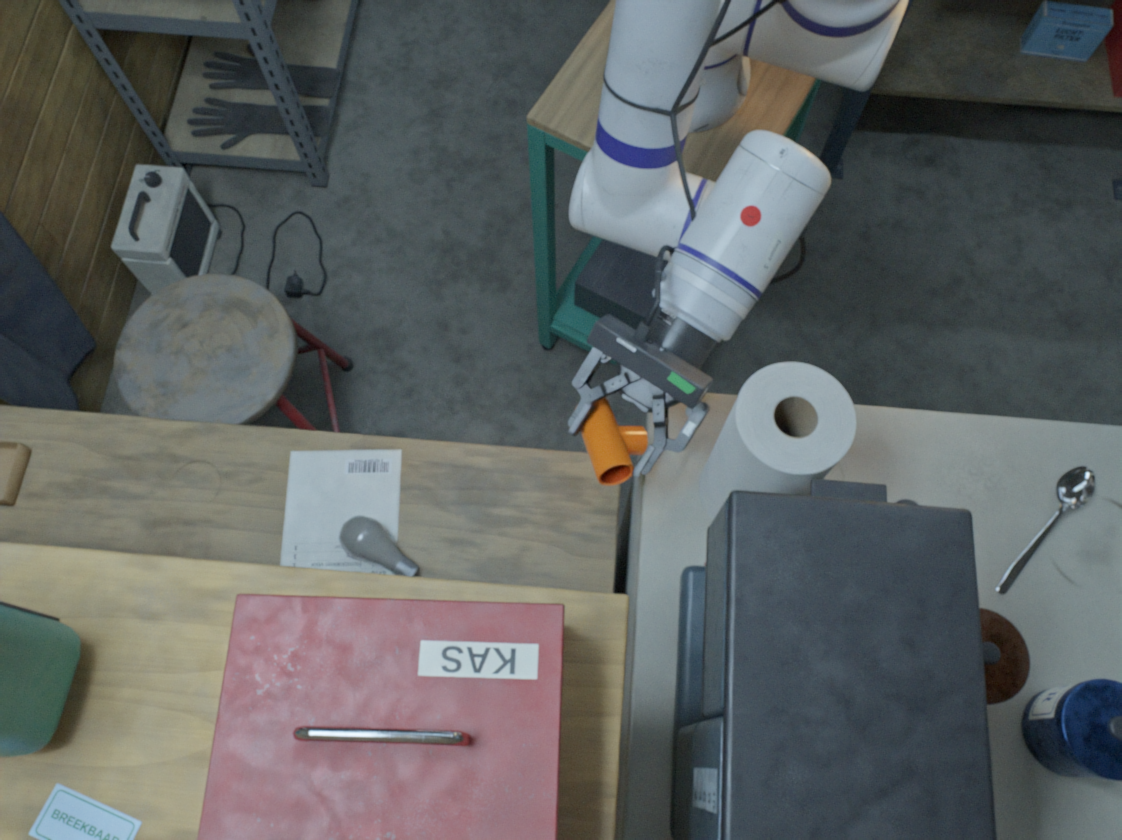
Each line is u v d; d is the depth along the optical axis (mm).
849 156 2284
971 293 2149
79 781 579
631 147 922
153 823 571
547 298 1841
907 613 658
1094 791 920
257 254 2164
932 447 1050
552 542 1148
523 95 2339
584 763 586
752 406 815
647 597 985
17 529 1146
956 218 2222
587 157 1002
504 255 2171
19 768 581
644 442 966
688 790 780
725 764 622
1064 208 2236
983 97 2023
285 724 512
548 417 2025
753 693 637
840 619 656
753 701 635
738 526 680
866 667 644
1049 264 2179
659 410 914
